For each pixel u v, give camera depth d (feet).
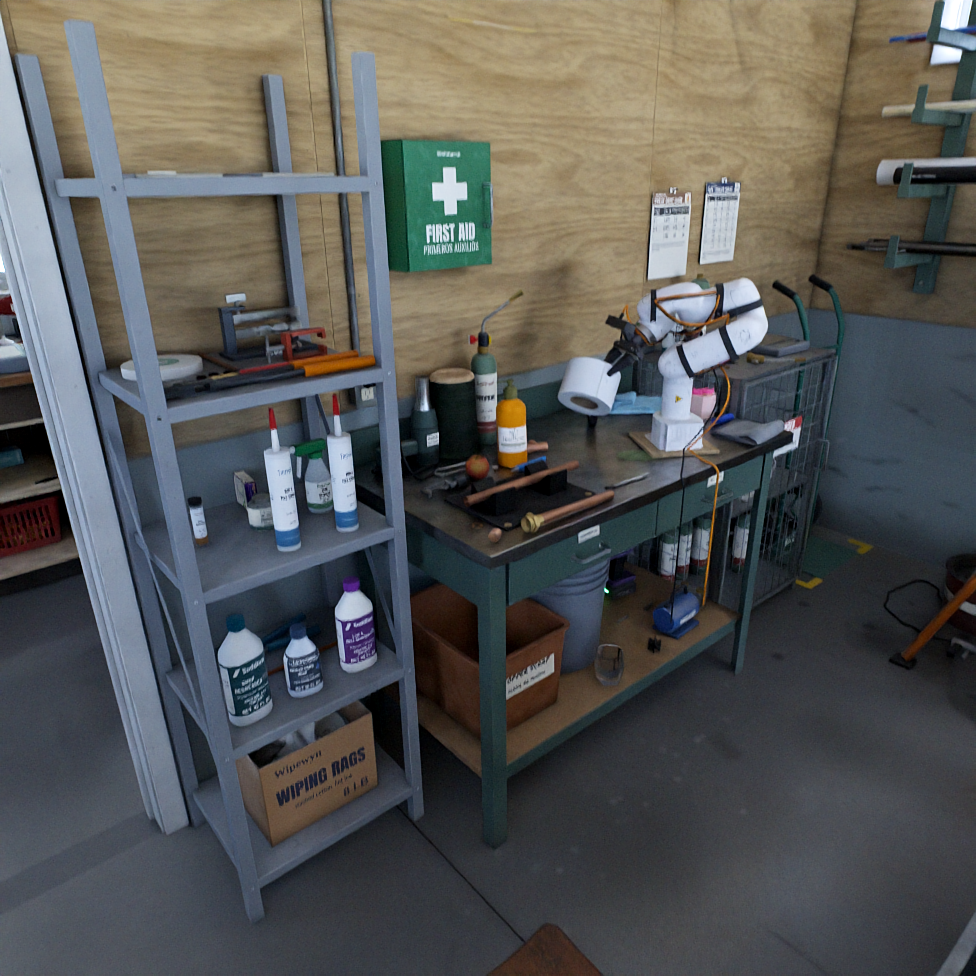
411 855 6.175
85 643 9.082
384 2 5.555
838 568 10.610
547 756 7.217
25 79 4.209
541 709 6.719
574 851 6.194
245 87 5.099
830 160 10.268
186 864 6.118
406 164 5.703
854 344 10.728
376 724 7.452
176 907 5.755
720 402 10.162
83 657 8.813
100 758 7.259
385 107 5.803
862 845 6.218
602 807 6.624
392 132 5.903
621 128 7.514
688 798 6.710
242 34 4.990
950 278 9.574
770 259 10.011
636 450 6.838
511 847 6.238
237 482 5.706
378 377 4.919
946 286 9.633
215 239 5.262
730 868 6.025
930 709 7.790
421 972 5.262
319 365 4.713
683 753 7.235
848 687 8.140
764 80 8.797
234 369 4.885
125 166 4.770
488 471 6.186
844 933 5.498
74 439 4.995
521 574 5.403
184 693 5.603
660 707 7.867
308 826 5.979
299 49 5.257
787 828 6.389
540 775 6.988
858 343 10.680
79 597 10.096
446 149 5.893
